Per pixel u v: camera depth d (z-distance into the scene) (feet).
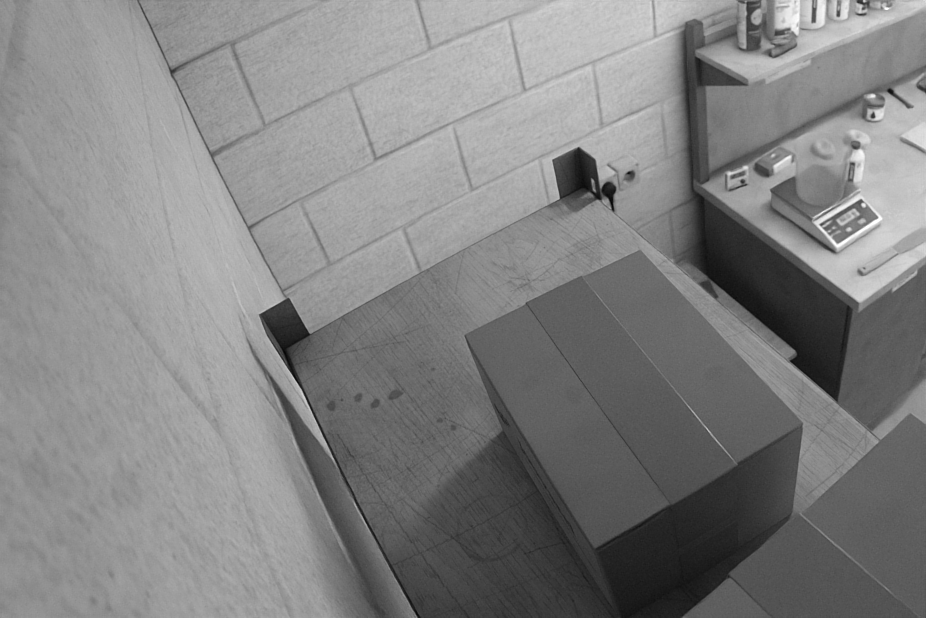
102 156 1.206
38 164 0.814
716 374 1.608
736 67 6.153
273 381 2.241
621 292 1.789
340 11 4.419
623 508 1.396
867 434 1.946
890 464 1.211
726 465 1.451
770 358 2.138
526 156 6.166
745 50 6.319
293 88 4.499
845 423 1.973
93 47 1.581
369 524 1.809
